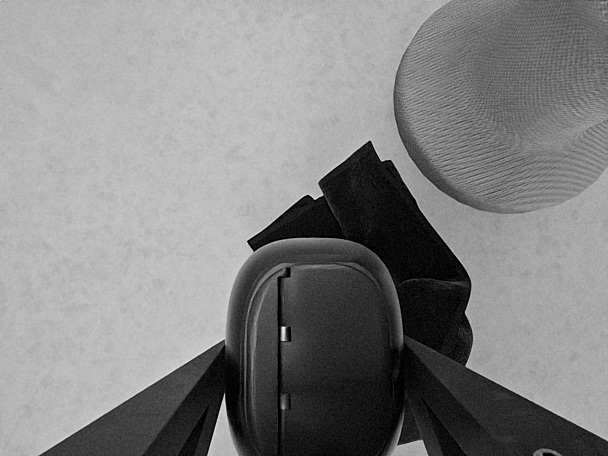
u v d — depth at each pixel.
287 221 0.209
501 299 0.218
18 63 0.212
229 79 0.221
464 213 0.223
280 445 0.083
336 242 0.096
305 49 0.227
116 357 0.198
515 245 0.223
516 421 0.064
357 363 0.086
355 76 0.228
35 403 0.192
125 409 0.071
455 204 0.223
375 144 0.224
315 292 0.088
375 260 0.094
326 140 0.221
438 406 0.081
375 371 0.086
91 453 0.059
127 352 0.198
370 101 0.227
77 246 0.203
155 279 0.204
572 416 0.214
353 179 0.202
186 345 0.201
